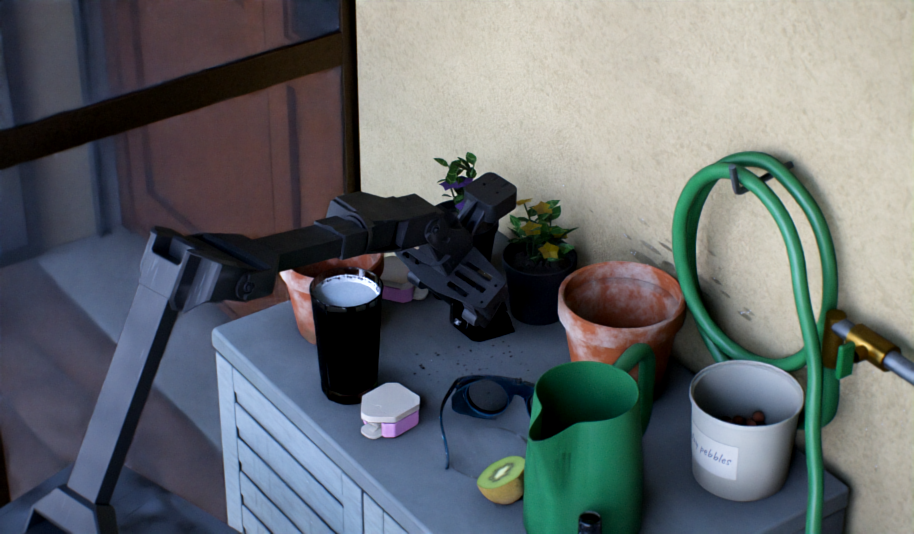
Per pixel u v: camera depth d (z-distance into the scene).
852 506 2.288
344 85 2.938
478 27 2.628
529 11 2.521
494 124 2.667
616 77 2.412
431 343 2.480
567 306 2.319
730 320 2.371
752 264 2.305
